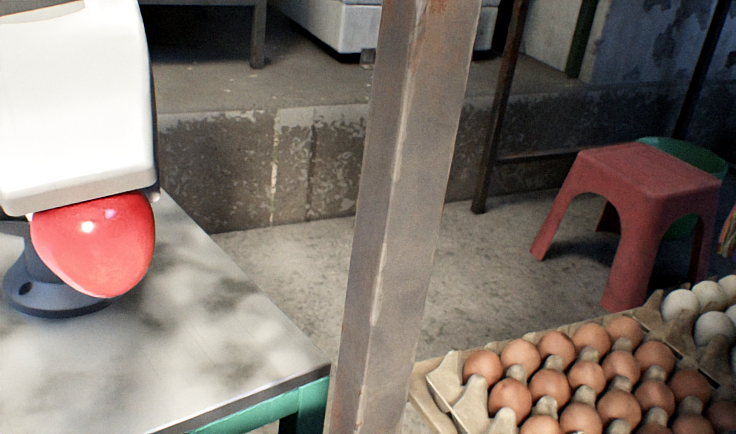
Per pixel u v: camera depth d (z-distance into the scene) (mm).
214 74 1600
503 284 1535
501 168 1882
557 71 1972
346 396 352
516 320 1422
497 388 701
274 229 1624
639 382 772
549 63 2024
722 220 1958
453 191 1840
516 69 1940
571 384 742
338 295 1425
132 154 292
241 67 1668
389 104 280
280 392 584
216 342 611
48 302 611
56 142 285
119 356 581
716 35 1908
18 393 532
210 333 620
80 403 531
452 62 271
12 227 589
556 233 1773
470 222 1770
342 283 1464
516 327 1401
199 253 730
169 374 569
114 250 314
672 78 2049
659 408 701
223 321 637
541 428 654
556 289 1543
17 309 616
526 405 691
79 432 507
